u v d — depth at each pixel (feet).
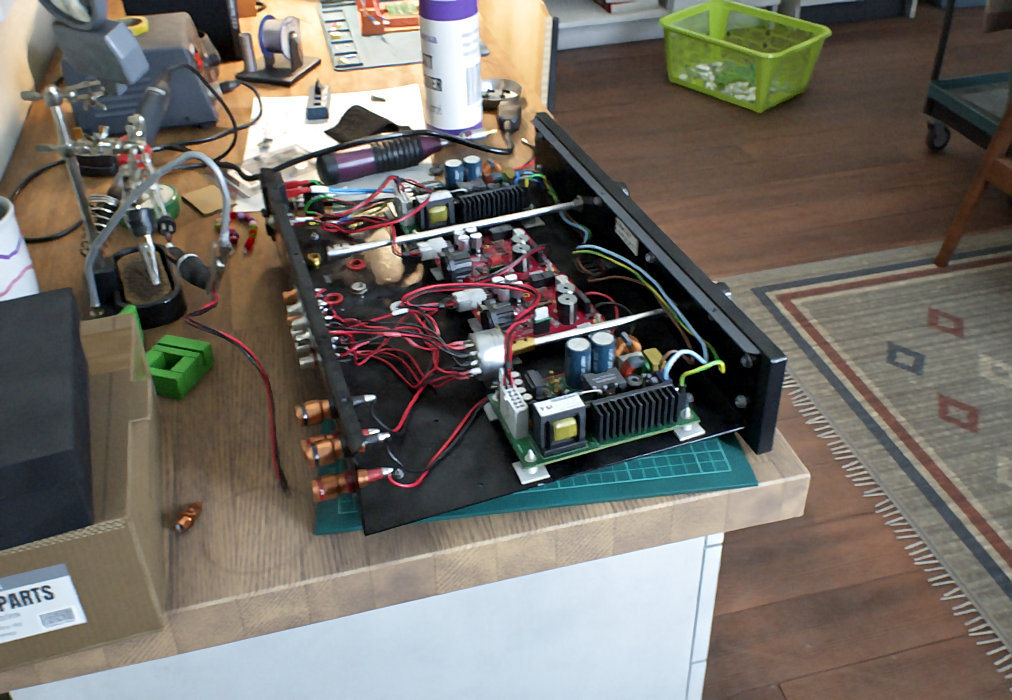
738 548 5.239
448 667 2.650
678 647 2.870
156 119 2.985
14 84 3.816
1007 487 5.550
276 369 2.505
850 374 6.416
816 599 4.958
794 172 8.863
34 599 1.713
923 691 4.518
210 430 2.315
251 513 2.091
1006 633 4.746
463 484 2.033
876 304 7.074
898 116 9.821
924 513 5.401
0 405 1.654
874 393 6.253
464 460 2.092
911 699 4.485
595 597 2.654
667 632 2.818
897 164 8.945
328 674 2.540
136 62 2.294
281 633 2.415
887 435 5.926
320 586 1.951
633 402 2.075
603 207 2.715
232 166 3.379
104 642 1.818
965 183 8.614
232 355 2.558
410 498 2.003
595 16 11.483
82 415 1.725
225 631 1.949
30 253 3.014
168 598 1.911
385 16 4.642
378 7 4.840
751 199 8.463
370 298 2.622
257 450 2.254
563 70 11.094
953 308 7.013
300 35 4.277
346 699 2.611
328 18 4.809
